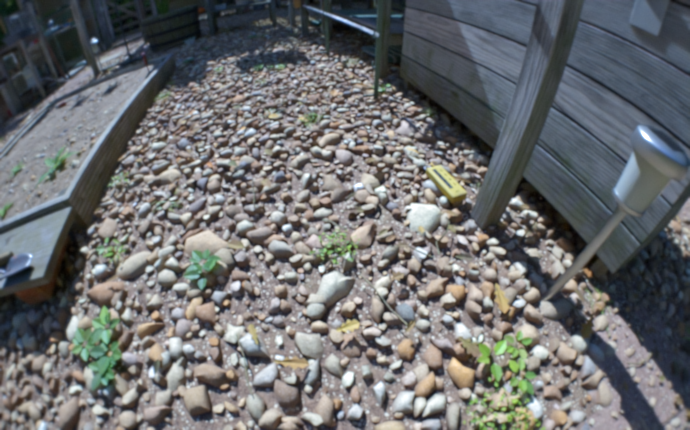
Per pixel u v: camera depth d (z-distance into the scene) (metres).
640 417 0.290
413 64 1.029
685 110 0.240
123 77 1.451
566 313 0.467
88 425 0.295
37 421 0.263
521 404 0.368
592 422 0.315
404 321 0.464
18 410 0.265
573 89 0.454
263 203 0.677
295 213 0.673
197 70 1.601
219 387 0.391
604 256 0.471
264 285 0.538
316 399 0.395
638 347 0.386
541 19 0.322
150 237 0.615
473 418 0.349
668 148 0.205
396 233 0.633
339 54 1.664
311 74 1.339
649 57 0.270
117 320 0.430
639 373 0.349
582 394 0.361
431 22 0.832
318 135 0.921
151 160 0.831
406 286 0.539
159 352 0.414
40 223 0.489
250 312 0.496
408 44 1.016
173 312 0.468
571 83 0.453
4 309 0.406
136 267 0.534
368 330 0.459
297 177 0.764
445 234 0.631
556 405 0.357
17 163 0.769
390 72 1.389
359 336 0.471
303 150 0.860
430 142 0.901
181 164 0.813
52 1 2.603
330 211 0.666
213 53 1.929
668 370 0.333
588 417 0.327
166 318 0.475
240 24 2.998
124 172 0.798
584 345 0.408
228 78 1.374
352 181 0.756
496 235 0.628
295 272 0.560
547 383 0.390
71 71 2.720
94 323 0.417
